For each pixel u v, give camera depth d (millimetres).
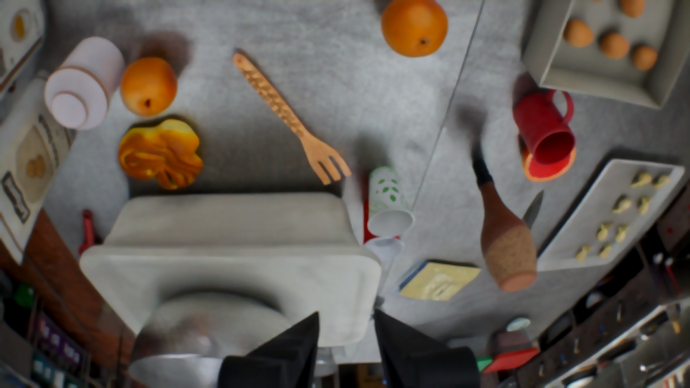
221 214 709
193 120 627
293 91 609
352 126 674
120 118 600
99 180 701
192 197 733
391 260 1011
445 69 601
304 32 534
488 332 1527
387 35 489
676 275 2417
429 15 460
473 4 516
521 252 599
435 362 116
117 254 589
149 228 669
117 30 480
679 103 668
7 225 422
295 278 681
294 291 717
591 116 693
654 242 2755
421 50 488
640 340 3071
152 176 646
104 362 4331
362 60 579
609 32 542
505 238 616
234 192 769
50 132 498
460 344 1495
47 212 751
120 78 515
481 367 1505
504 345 1489
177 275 648
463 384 113
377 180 733
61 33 456
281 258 623
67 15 437
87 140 622
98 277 637
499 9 523
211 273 650
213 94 595
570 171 814
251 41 534
